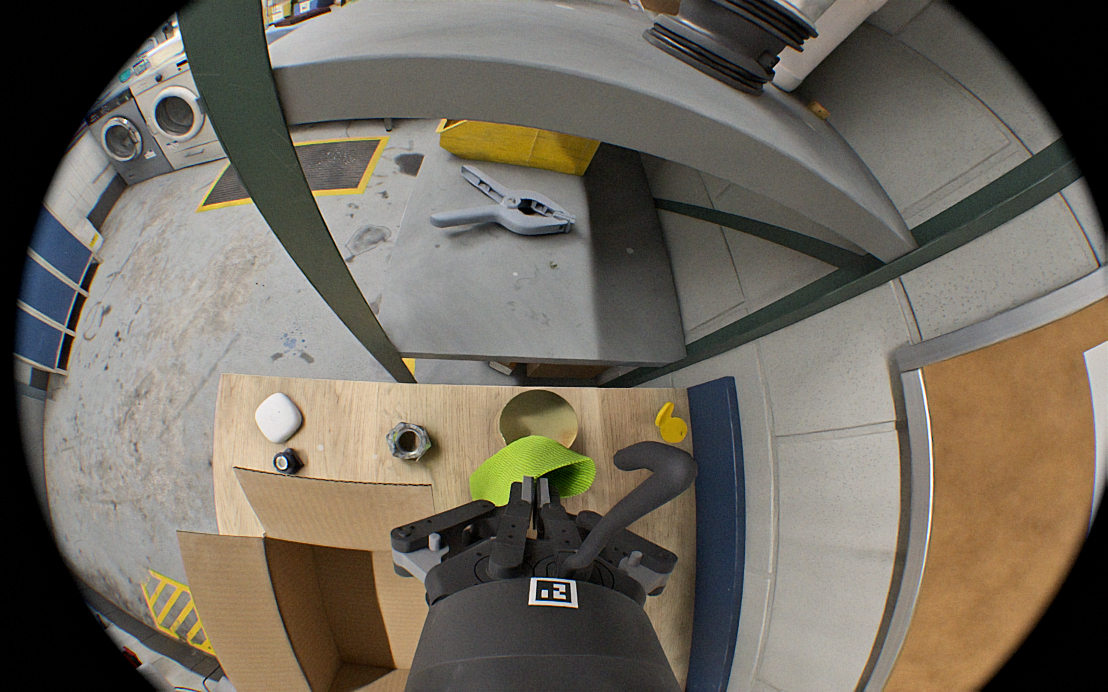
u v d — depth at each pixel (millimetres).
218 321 978
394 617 285
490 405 413
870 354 243
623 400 468
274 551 202
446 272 447
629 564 129
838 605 204
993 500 93
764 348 383
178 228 947
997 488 93
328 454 333
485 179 479
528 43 83
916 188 167
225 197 1093
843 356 274
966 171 110
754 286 399
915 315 195
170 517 636
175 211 946
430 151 506
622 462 58
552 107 96
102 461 483
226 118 56
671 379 587
